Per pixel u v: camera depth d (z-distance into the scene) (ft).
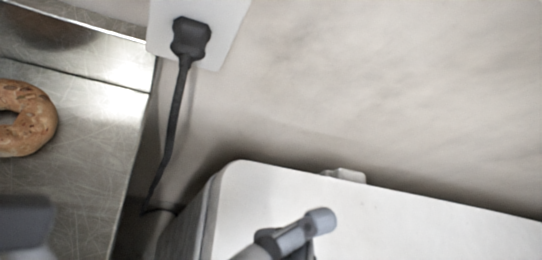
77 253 1.108
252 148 2.171
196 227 1.587
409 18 1.086
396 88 1.445
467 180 2.412
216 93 1.586
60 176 1.174
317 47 1.242
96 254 1.125
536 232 1.895
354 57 1.279
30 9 1.030
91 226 1.150
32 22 1.077
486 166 2.153
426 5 1.035
